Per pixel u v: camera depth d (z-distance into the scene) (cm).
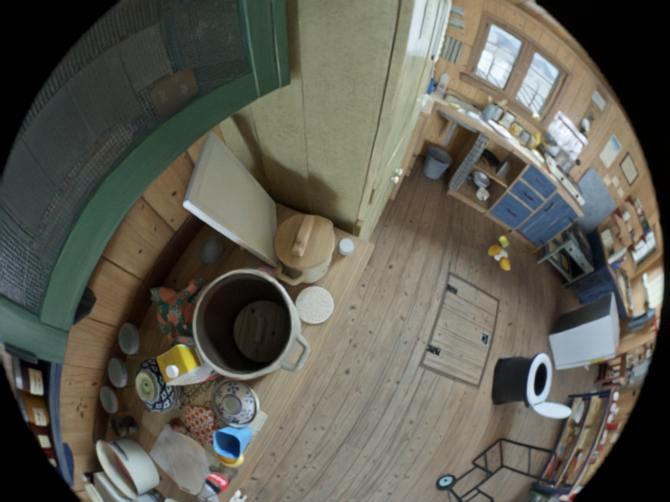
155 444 31.1
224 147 38.6
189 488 26.3
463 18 46.7
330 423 106.9
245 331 45.2
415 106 56.5
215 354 33.1
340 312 50.4
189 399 39.2
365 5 11.1
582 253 103.2
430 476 84.7
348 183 47.1
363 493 82.6
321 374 119.9
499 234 166.2
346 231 65.7
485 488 66.6
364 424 106.5
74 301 8.8
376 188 51.9
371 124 30.8
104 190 9.5
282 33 14.6
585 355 67.2
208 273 53.7
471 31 55.1
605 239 74.1
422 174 192.0
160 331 46.2
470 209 176.4
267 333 45.3
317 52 21.2
